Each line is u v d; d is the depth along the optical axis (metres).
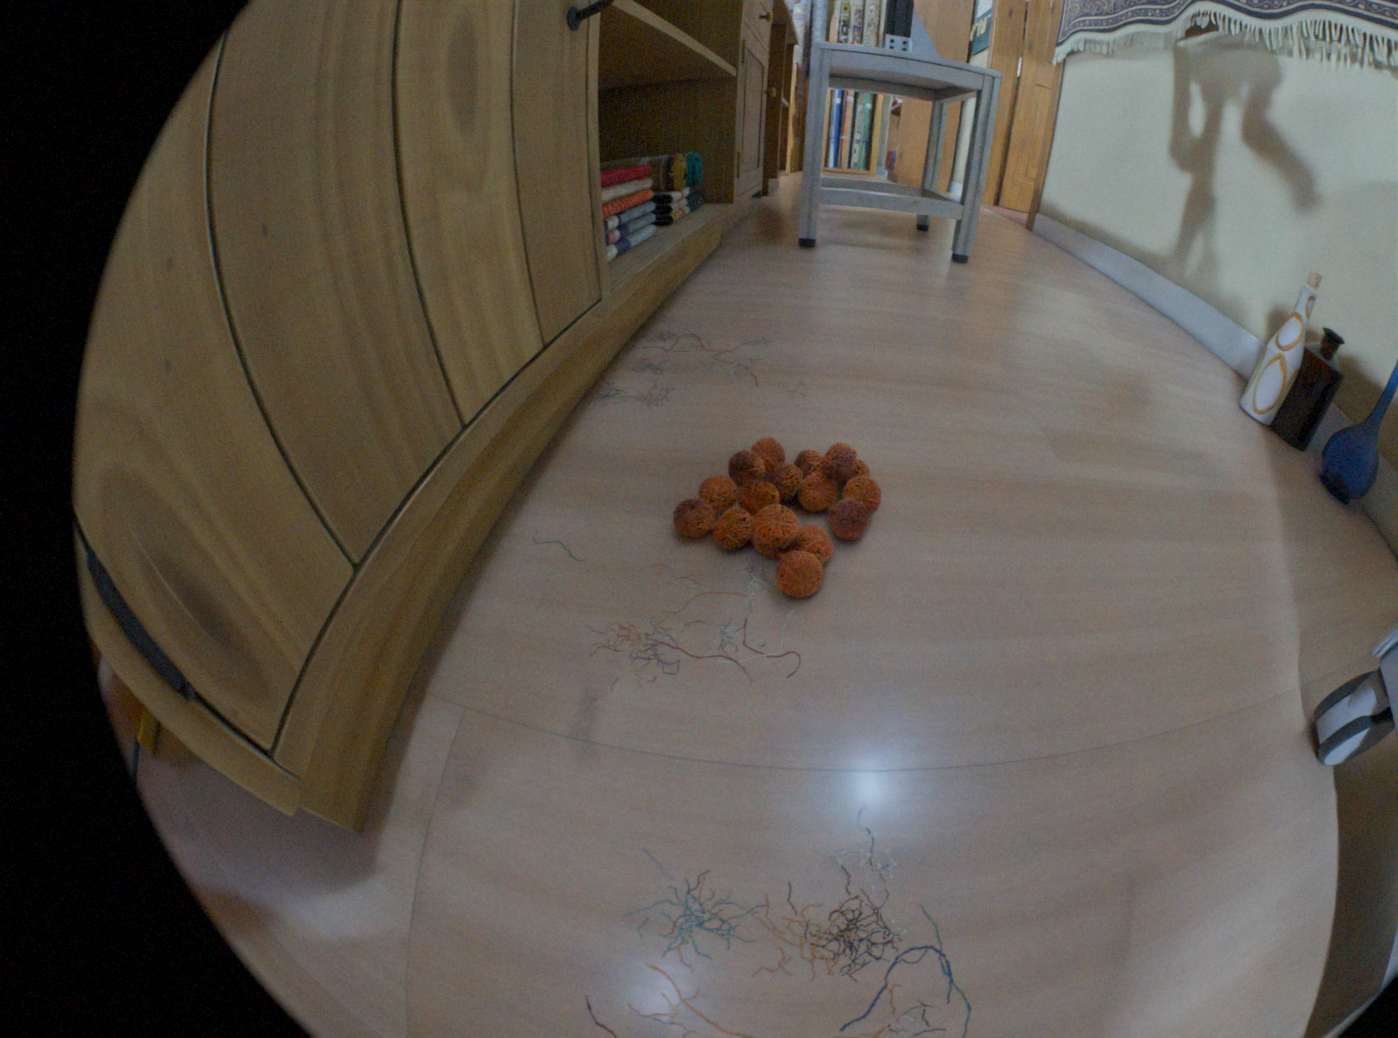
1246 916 0.101
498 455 0.294
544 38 0.171
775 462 0.345
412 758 0.158
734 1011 0.104
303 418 0.100
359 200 0.101
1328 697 0.168
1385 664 0.120
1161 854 0.150
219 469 0.057
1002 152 2.379
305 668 0.095
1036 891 0.148
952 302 0.738
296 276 0.081
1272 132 0.464
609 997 0.097
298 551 0.099
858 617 0.269
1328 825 0.121
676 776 0.188
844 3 2.613
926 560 0.306
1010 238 1.472
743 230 1.100
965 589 0.289
